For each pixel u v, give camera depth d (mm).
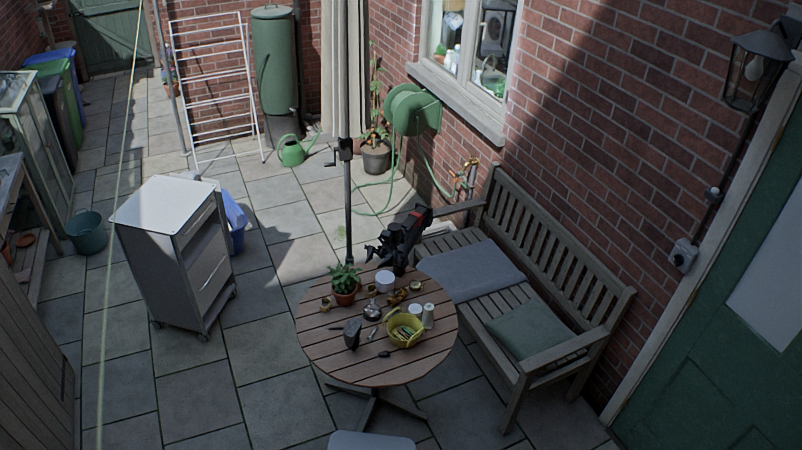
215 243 2748
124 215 2383
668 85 1708
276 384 2645
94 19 5634
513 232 2821
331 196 4066
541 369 2273
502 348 2372
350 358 1958
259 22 3889
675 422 2017
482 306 2614
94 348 2735
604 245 2247
